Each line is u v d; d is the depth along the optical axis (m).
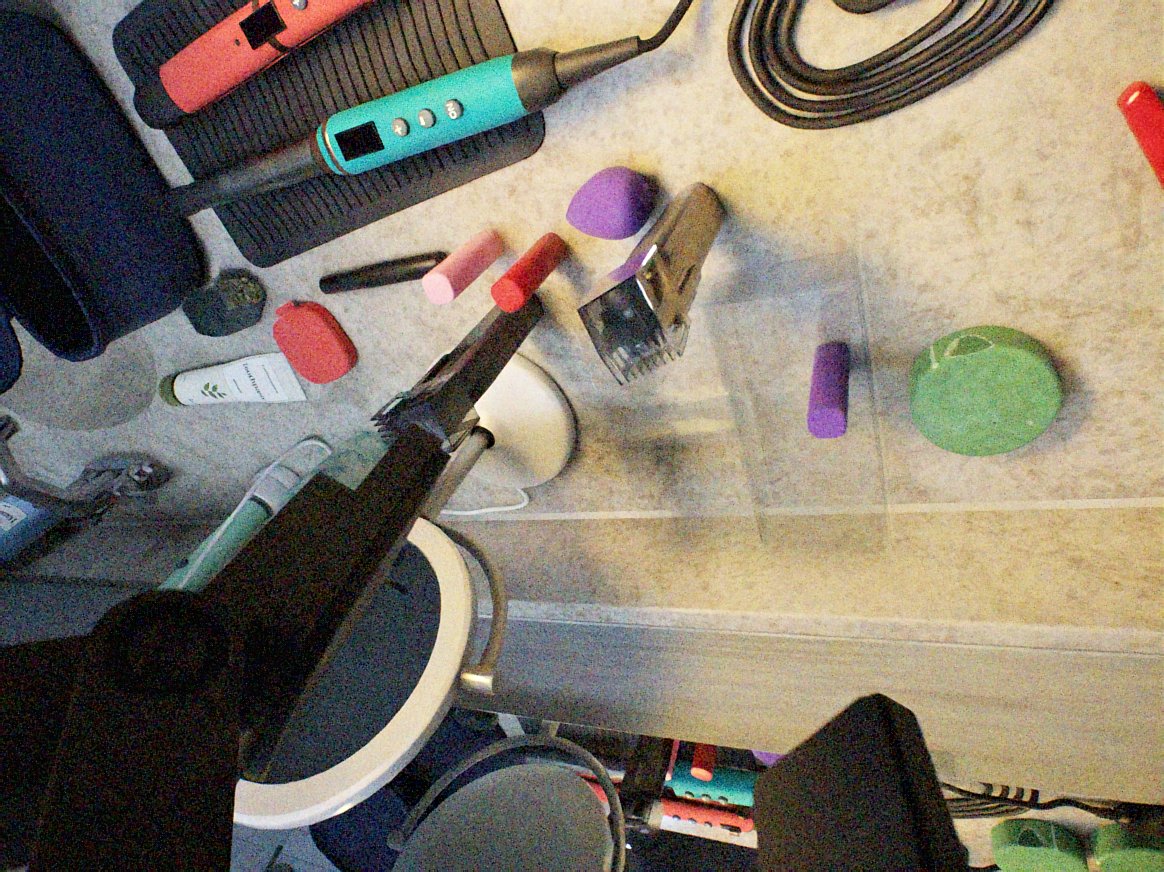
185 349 0.647
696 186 0.375
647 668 0.453
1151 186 0.310
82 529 0.972
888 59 0.314
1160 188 0.309
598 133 0.388
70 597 0.846
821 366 0.390
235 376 0.620
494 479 0.574
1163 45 0.280
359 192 0.467
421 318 0.518
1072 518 0.409
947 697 0.367
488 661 0.336
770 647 0.433
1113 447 0.388
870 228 0.366
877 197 0.356
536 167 0.413
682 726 0.408
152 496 0.732
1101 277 0.340
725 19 0.332
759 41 0.330
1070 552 0.391
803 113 0.345
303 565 0.064
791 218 0.378
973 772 0.331
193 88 0.428
